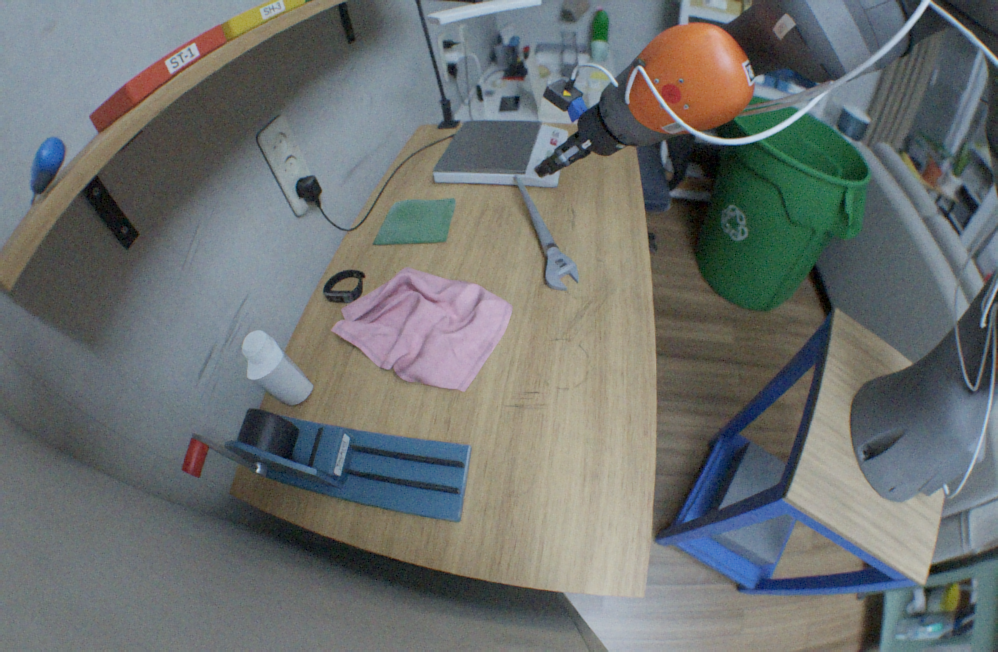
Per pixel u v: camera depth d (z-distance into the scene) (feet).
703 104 1.054
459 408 1.651
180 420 1.247
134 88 0.516
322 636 0.514
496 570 1.270
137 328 1.015
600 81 4.450
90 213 0.726
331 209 2.258
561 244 2.143
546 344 1.792
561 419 1.587
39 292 0.561
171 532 0.707
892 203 2.986
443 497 1.386
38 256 0.539
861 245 3.740
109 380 0.885
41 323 0.579
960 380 0.878
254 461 1.256
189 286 1.270
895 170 3.140
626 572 1.219
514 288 1.991
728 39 0.884
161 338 1.141
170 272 1.156
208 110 1.144
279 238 1.824
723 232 4.568
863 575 1.448
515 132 2.676
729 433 3.596
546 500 1.407
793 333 4.788
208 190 1.279
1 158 0.293
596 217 2.253
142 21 0.624
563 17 5.019
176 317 1.215
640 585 1.184
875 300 3.464
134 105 0.546
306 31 1.557
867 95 4.186
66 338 0.689
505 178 2.427
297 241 1.981
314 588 0.889
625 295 1.912
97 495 0.552
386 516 1.407
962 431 0.840
